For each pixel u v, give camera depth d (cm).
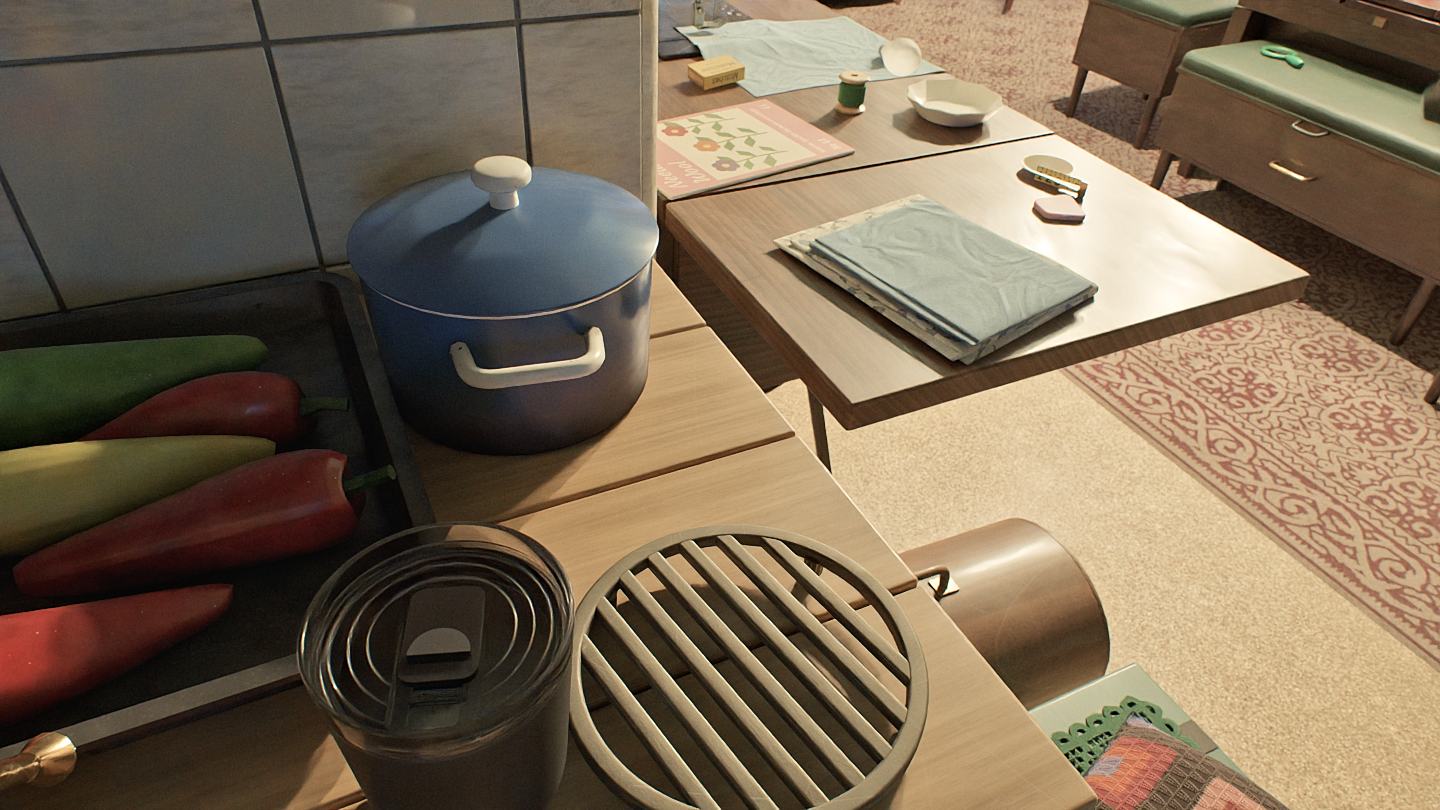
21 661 36.4
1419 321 217.4
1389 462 177.1
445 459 52.2
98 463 44.1
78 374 49.4
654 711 40.4
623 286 49.3
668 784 37.8
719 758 36.9
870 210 79.7
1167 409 186.7
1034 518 161.6
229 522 42.0
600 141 67.6
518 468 52.0
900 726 38.6
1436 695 137.3
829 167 87.6
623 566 44.4
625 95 66.4
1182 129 240.7
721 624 42.0
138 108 53.8
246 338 55.6
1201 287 73.5
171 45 52.7
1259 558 156.8
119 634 38.6
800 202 81.6
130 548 41.6
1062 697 93.0
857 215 78.9
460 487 50.6
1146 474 172.0
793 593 45.9
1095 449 176.9
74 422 49.2
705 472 52.4
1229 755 127.7
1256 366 200.0
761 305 68.4
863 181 85.6
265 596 43.9
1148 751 81.4
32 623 37.6
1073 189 84.6
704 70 101.7
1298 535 160.7
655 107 69.9
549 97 64.0
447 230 49.2
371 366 53.4
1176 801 76.5
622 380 53.3
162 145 55.4
